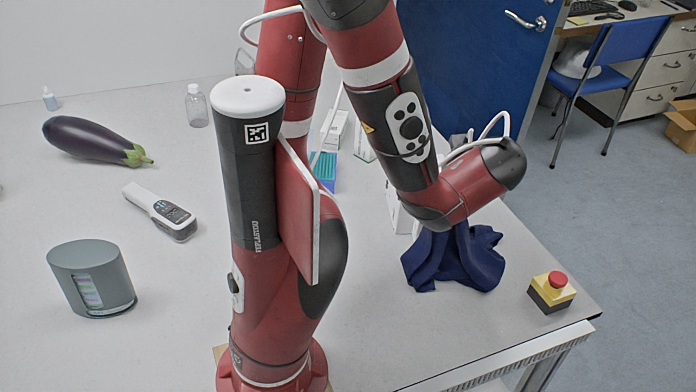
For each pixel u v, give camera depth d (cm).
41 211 124.7
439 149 153.8
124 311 103.6
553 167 277.0
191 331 101.4
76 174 136.0
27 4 144.7
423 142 65.5
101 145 134.5
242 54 179.6
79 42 156.4
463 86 221.5
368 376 96.1
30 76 157.1
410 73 60.2
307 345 81.2
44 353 96.1
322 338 101.8
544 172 275.2
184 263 114.7
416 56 254.3
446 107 237.7
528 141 297.3
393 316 106.8
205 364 96.2
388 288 112.4
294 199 55.0
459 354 100.8
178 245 118.7
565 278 107.1
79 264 92.8
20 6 144.3
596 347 193.0
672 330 200.8
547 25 168.4
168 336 100.3
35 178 133.9
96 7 152.0
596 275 220.7
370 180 140.8
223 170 59.0
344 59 57.7
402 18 259.4
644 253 232.5
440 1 224.0
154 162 141.7
